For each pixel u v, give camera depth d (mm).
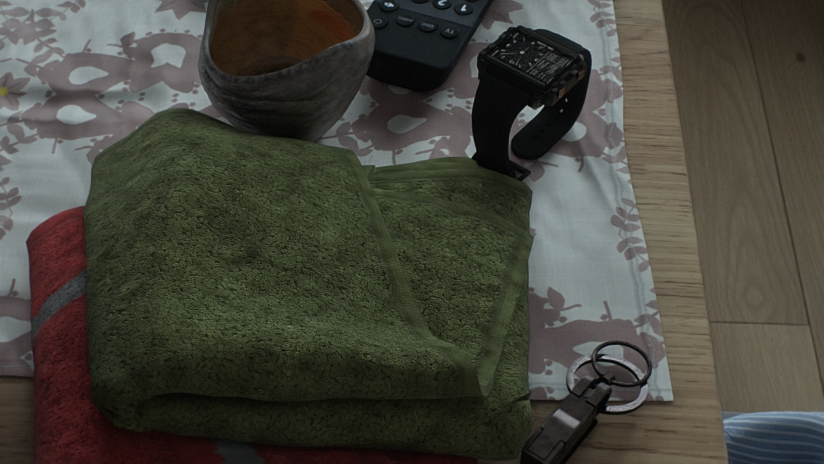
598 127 678
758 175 1722
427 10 705
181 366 489
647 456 546
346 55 620
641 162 662
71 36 725
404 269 558
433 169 628
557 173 655
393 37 690
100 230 551
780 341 1538
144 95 692
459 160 636
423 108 680
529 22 734
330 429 506
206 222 540
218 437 504
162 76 702
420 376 495
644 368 575
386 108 686
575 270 613
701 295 604
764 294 1587
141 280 518
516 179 647
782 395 1486
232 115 639
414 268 559
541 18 737
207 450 505
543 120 675
